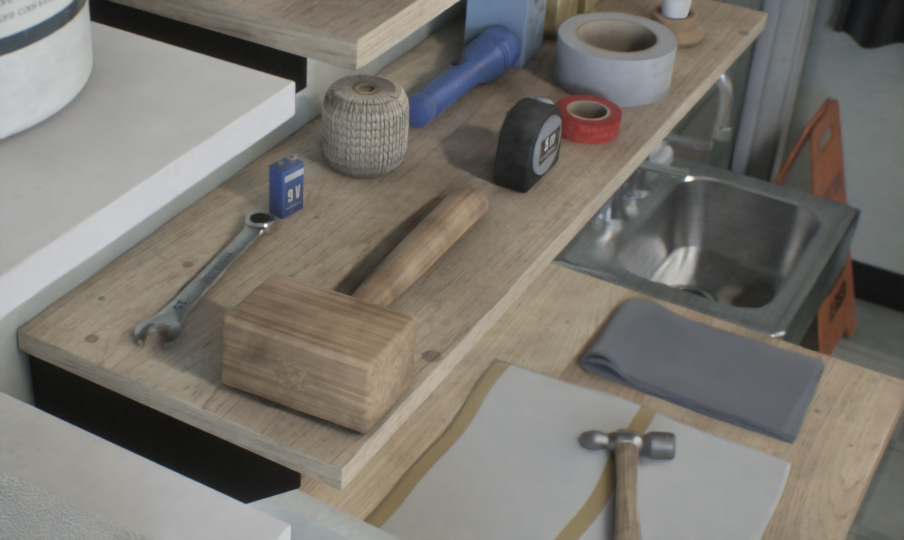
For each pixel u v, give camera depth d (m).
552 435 1.598
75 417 1.064
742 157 3.309
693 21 1.482
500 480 1.533
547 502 1.506
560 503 1.505
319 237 1.150
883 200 3.311
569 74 1.372
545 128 1.197
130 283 1.088
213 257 1.121
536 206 1.200
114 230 0.612
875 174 3.293
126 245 1.126
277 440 0.937
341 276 1.103
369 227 1.165
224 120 0.671
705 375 1.691
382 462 1.554
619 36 1.424
